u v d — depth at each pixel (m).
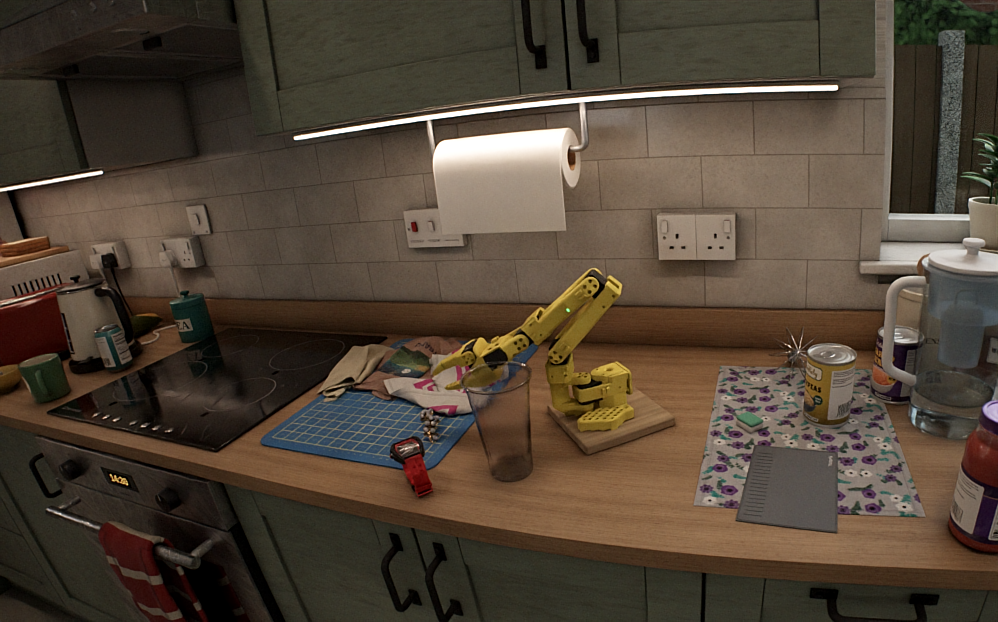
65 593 1.298
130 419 0.936
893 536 0.572
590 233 1.128
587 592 0.688
